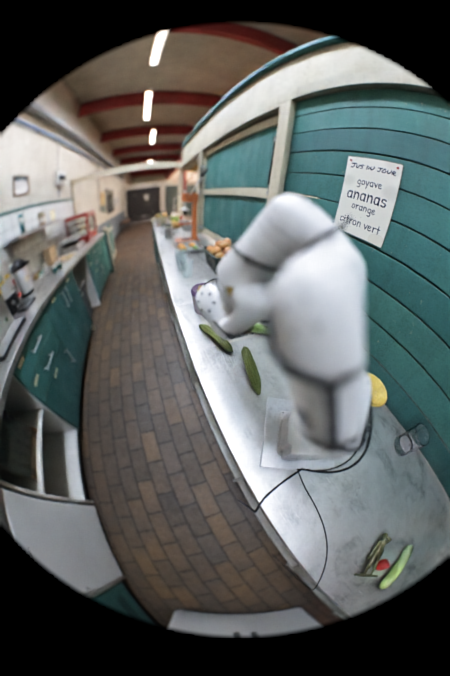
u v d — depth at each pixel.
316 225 0.165
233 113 0.743
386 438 0.403
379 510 0.226
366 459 0.361
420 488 0.228
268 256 0.215
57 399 0.771
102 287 2.377
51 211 1.207
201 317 0.779
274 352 0.151
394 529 0.154
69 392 0.958
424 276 0.315
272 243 0.199
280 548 0.519
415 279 0.344
